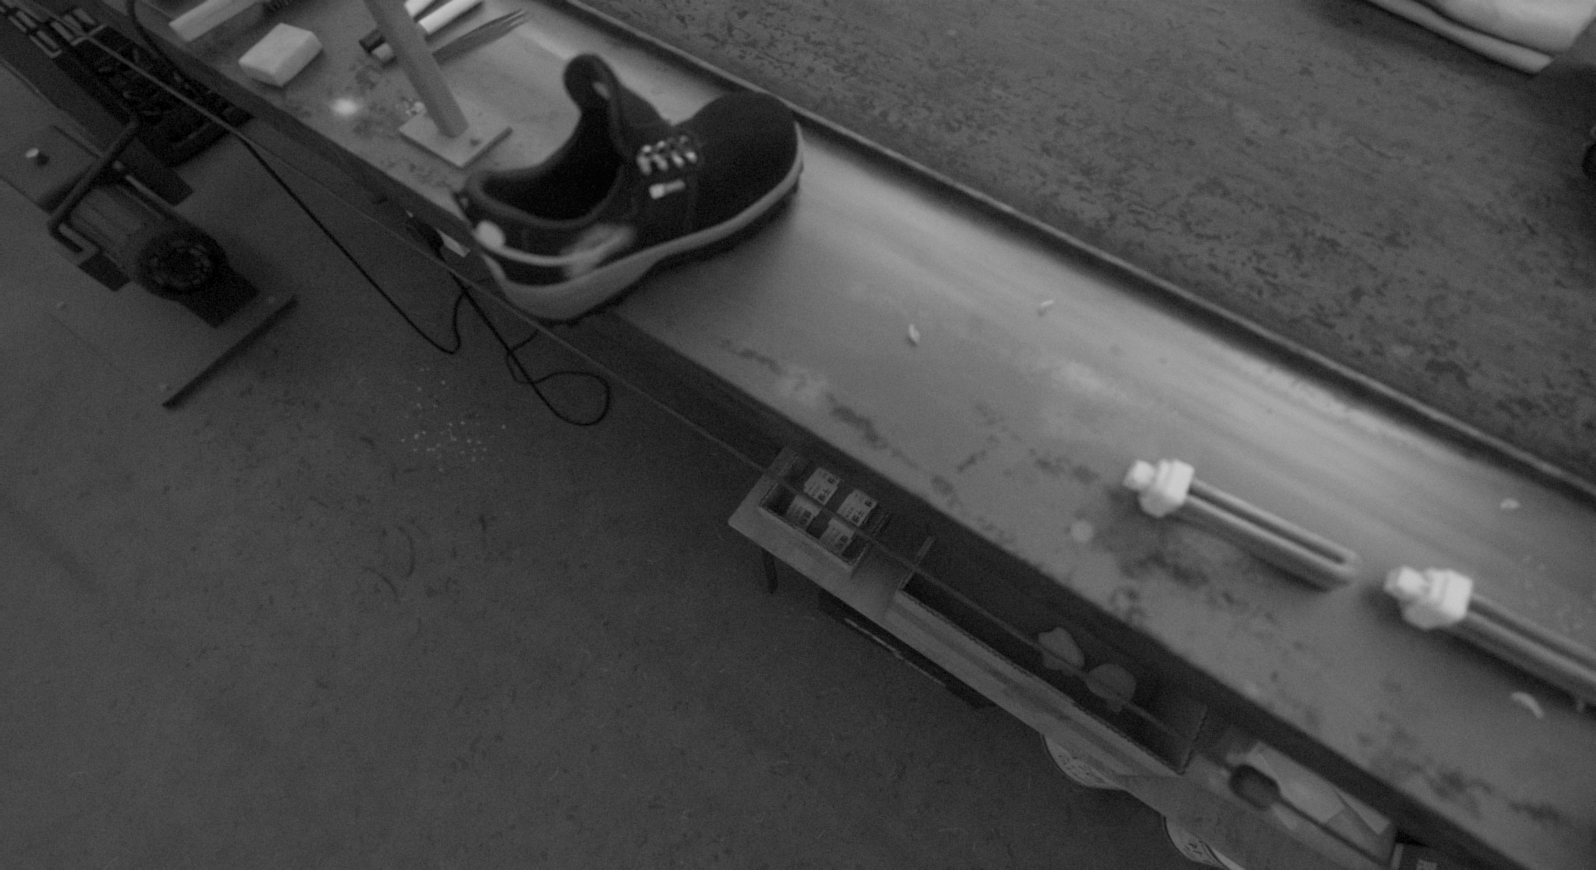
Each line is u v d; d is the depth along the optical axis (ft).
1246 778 1.725
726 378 1.861
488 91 2.329
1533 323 1.937
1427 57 2.403
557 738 3.760
